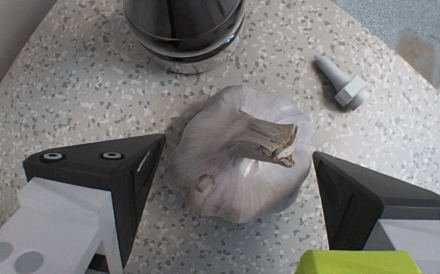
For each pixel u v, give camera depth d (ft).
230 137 0.298
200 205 0.337
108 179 0.202
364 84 0.413
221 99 0.343
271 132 0.243
